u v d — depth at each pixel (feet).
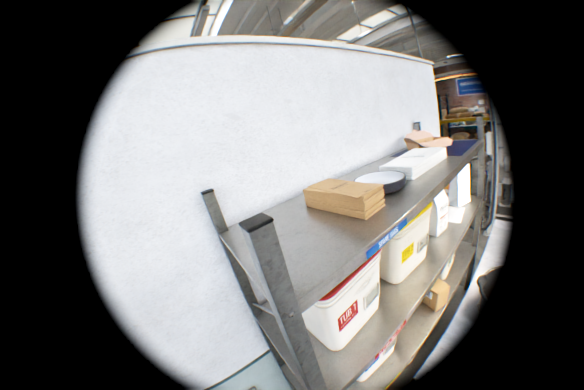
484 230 8.410
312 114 2.692
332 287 1.116
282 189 2.570
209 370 2.262
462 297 4.259
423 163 2.260
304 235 1.574
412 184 2.033
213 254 2.165
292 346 0.985
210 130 1.988
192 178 1.951
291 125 2.526
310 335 1.975
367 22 12.221
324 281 1.060
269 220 0.809
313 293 1.034
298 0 7.497
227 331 2.362
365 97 3.279
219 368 2.344
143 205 1.723
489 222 7.685
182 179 1.898
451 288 3.223
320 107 2.755
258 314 2.410
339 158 3.092
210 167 2.038
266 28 9.431
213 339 2.263
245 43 2.043
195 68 1.810
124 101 1.509
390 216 1.521
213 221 1.974
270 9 7.686
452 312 4.004
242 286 2.244
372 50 3.210
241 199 2.273
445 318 3.941
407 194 1.827
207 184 2.042
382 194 1.694
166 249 1.881
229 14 7.375
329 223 1.666
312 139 2.745
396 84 3.798
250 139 2.244
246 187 2.290
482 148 3.274
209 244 2.127
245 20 8.054
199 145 1.948
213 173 2.063
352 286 1.610
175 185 1.868
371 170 2.984
